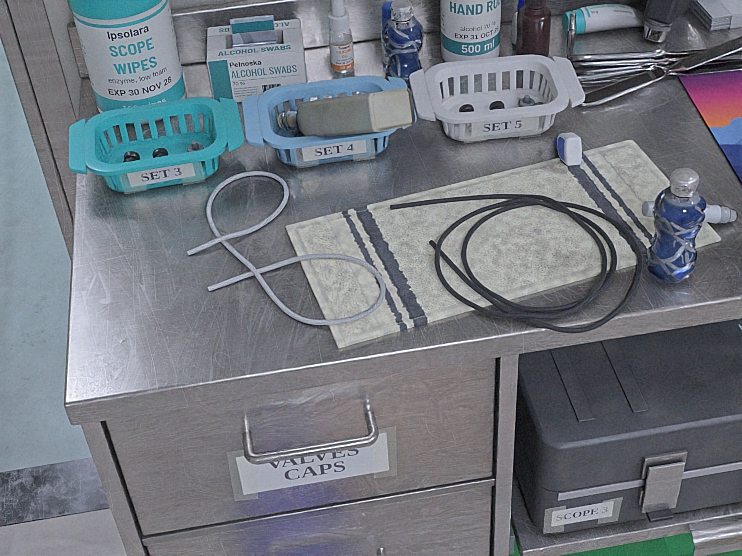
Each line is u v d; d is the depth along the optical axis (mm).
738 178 1138
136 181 1156
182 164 1151
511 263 1053
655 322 1012
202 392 973
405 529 1215
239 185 1173
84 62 1332
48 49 1328
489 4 1264
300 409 1057
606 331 1009
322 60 1350
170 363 985
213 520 1147
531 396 1204
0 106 2883
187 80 1332
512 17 1391
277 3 1324
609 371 1225
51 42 1323
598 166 1159
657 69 1261
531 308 1006
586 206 1111
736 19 1349
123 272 1079
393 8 1206
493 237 1083
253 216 1133
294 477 1122
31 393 2126
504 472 1165
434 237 1087
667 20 1306
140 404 969
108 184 1163
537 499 1229
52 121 1394
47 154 1422
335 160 1187
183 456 1073
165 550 1167
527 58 1245
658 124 1215
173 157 1139
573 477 1187
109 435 1050
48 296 2329
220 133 1167
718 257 1051
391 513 1191
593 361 1238
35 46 1323
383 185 1160
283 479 1121
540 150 1191
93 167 1134
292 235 1100
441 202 1123
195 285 1059
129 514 1106
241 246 1099
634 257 1051
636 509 1247
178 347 999
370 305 1021
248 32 1270
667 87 1268
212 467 1091
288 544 1197
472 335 991
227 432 1061
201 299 1044
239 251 1093
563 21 1359
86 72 1342
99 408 964
